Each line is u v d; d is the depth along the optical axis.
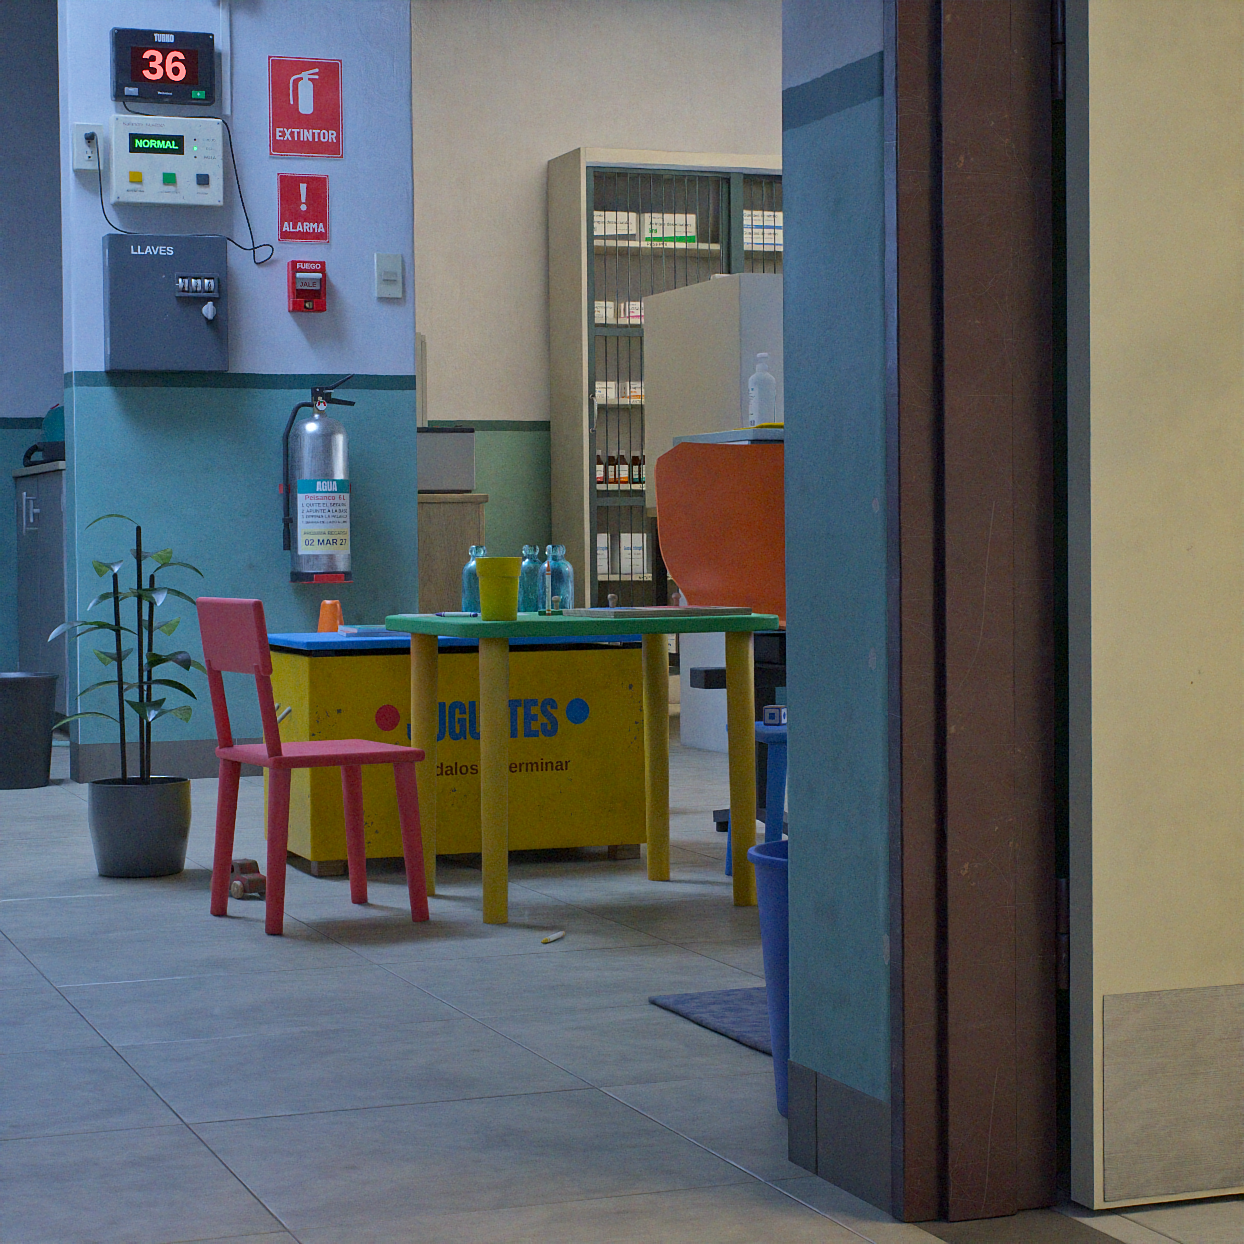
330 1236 2.314
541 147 9.720
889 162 2.319
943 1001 2.338
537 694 4.895
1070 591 2.362
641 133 9.856
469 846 4.857
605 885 4.618
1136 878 2.353
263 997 3.524
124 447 6.669
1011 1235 2.295
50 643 8.391
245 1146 2.662
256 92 6.764
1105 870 2.341
